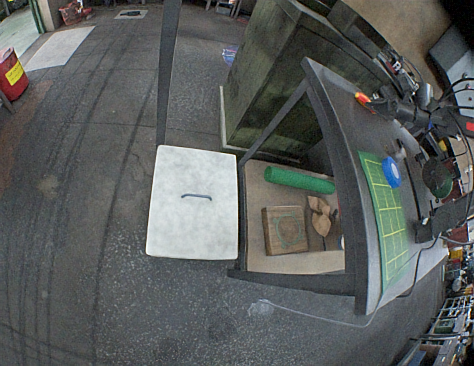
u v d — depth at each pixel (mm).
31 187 859
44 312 685
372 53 328
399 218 252
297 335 842
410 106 222
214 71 1345
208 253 619
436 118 153
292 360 787
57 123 999
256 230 762
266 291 903
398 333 905
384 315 950
